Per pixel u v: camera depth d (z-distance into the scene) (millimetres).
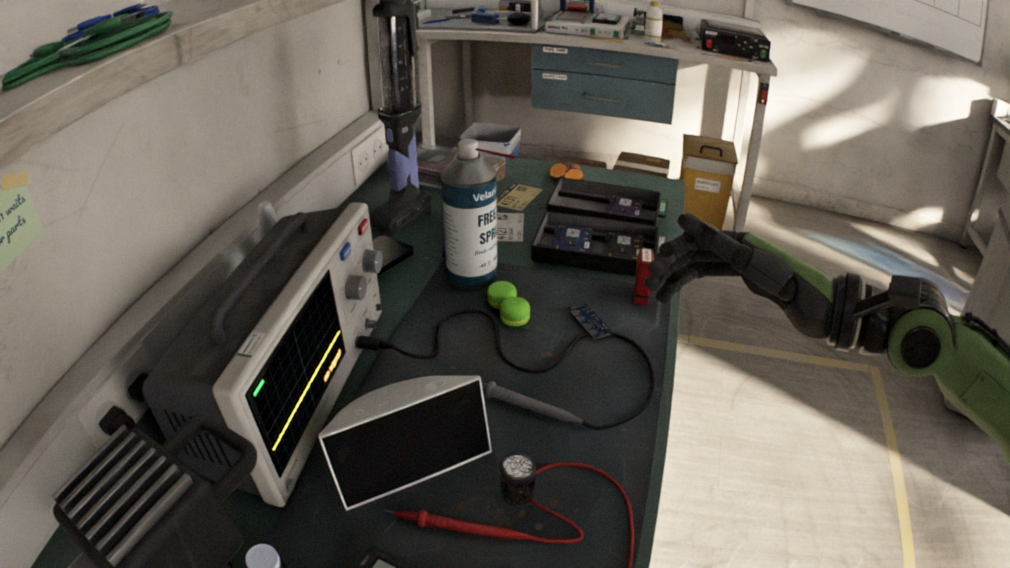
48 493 427
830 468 1394
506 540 477
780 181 2645
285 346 478
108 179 535
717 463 1448
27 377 449
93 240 529
